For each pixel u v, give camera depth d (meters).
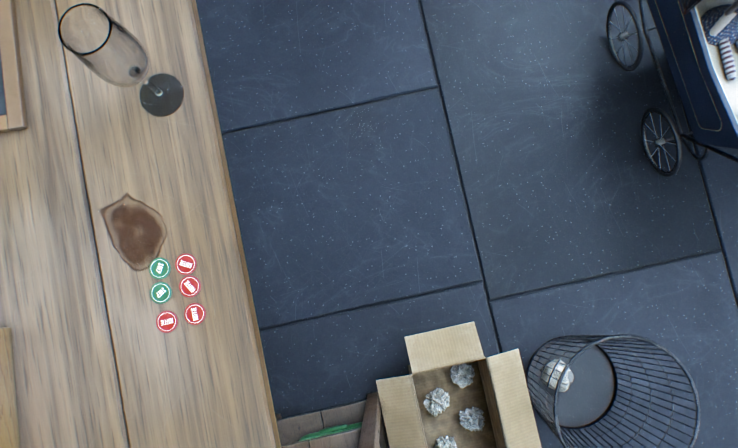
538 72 1.782
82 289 0.808
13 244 0.814
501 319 1.711
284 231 1.739
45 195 0.821
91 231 0.818
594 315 1.710
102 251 0.813
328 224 1.740
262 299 1.720
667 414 1.682
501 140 1.762
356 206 1.745
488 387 1.575
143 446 0.787
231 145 1.765
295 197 1.749
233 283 0.807
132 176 0.823
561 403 1.682
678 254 1.726
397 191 1.748
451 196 1.746
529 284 1.720
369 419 1.339
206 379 0.795
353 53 1.791
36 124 0.831
